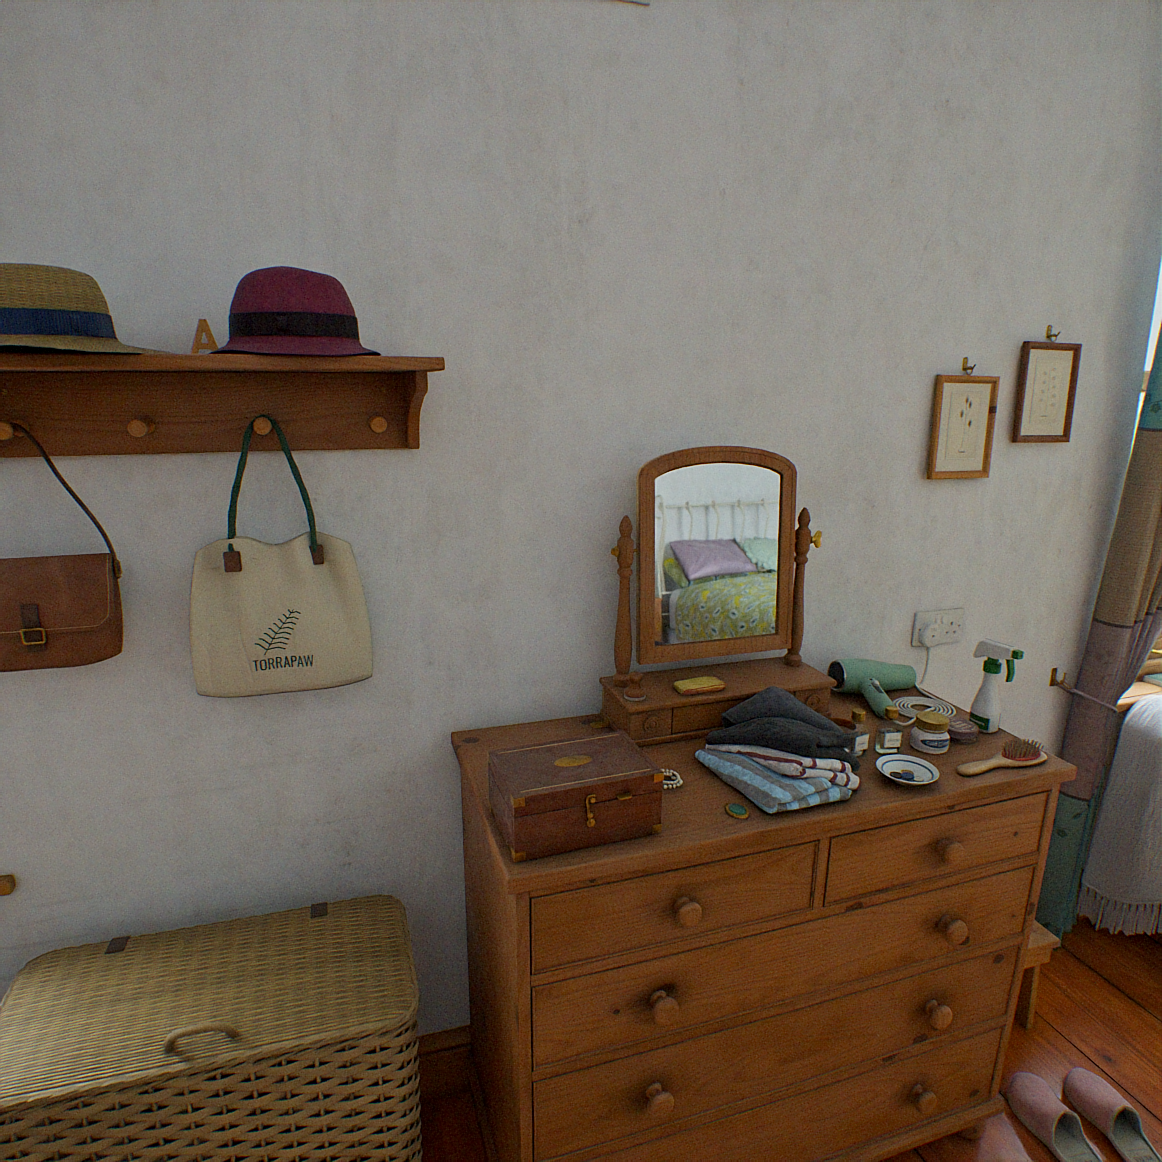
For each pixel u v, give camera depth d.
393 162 1.265
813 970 1.317
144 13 1.111
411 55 1.235
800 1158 1.432
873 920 1.334
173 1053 1.104
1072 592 1.995
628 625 1.495
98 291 1.030
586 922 1.141
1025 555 1.911
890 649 1.844
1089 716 2.010
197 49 1.143
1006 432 1.800
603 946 1.162
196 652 1.281
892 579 1.795
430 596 1.460
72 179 1.133
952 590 1.862
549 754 1.198
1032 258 1.708
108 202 1.154
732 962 1.253
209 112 1.168
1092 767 2.023
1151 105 1.715
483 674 1.531
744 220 1.478
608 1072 1.226
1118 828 2.138
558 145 1.340
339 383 1.303
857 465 1.690
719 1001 1.265
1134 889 2.096
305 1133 1.188
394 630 1.454
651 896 1.167
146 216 1.175
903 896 1.341
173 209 1.184
